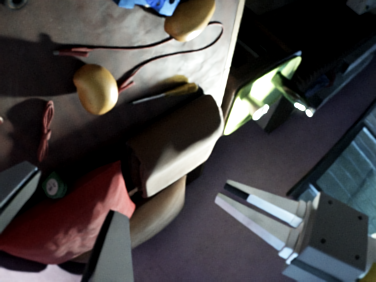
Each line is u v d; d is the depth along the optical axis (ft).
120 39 1.469
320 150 5.667
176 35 1.492
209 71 2.411
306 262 0.815
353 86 6.631
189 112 2.478
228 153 5.550
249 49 4.763
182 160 2.922
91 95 1.427
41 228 1.922
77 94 1.584
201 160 3.363
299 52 3.524
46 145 1.695
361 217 0.899
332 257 0.750
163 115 2.508
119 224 0.306
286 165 5.476
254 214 0.956
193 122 2.502
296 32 5.163
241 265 4.559
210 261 4.584
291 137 5.781
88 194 2.095
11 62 1.082
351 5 5.336
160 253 4.618
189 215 4.957
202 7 1.458
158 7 1.212
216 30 1.977
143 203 3.554
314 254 0.781
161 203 3.586
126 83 1.793
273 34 3.688
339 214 0.904
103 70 1.423
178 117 2.435
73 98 1.586
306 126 5.931
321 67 4.612
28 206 2.119
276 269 4.521
